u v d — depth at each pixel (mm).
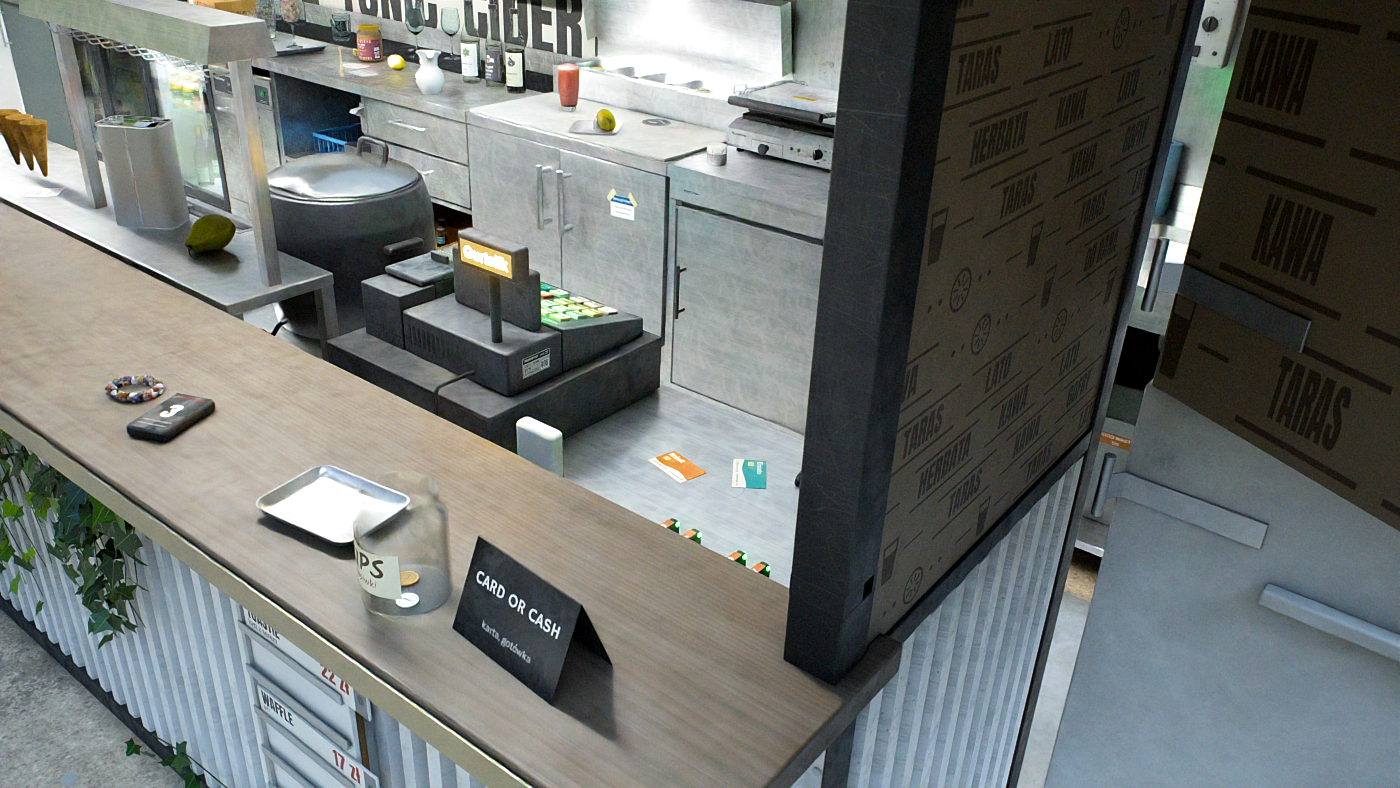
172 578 1949
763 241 3239
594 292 3738
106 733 2377
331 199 1971
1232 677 1576
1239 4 2820
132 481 1280
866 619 1033
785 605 1126
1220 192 1349
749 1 3644
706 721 974
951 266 946
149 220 2037
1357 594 1424
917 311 918
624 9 4074
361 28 4477
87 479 1317
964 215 934
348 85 4195
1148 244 2974
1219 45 2867
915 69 767
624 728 962
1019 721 1739
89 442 1354
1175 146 2983
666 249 3488
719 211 3332
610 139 3528
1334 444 1254
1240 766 1614
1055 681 2652
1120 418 3091
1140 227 1387
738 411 3526
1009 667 1565
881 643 1079
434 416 1451
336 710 1578
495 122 3757
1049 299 1196
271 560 1156
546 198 3728
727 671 1033
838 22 3591
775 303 3290
